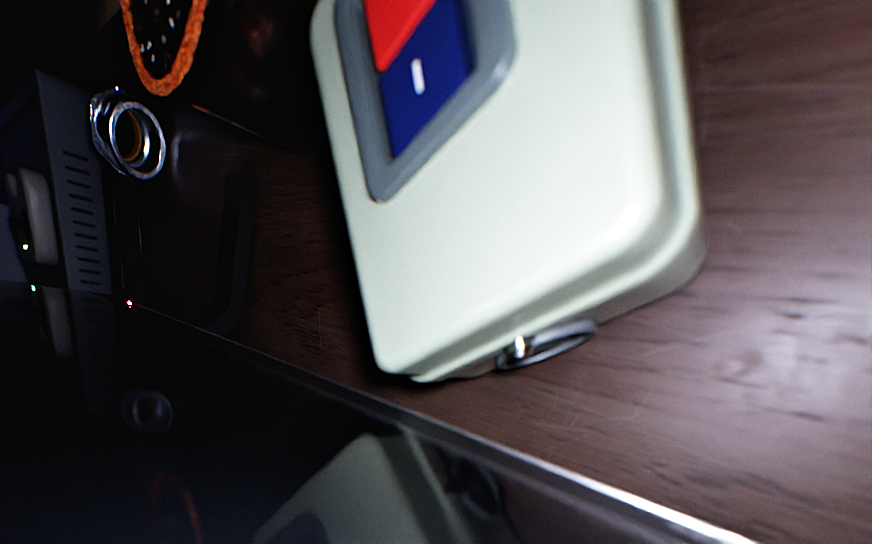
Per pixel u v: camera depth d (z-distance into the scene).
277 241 0.259
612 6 0.076
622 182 0.080
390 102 0.109
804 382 0.109
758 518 0.122
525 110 0.090
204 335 0.230
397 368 0.136
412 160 0.108
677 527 0.087
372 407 0.140
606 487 0.102
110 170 0.439
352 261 0.216
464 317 0.112
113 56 0.370
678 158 0.087
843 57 0.093
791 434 0.113
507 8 0.085
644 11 0.078
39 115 0.403
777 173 0.104
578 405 0.151
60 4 1.704
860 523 0.108
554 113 0.086
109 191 0.455
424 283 0.118
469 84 0.093
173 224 0.359
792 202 0.104
